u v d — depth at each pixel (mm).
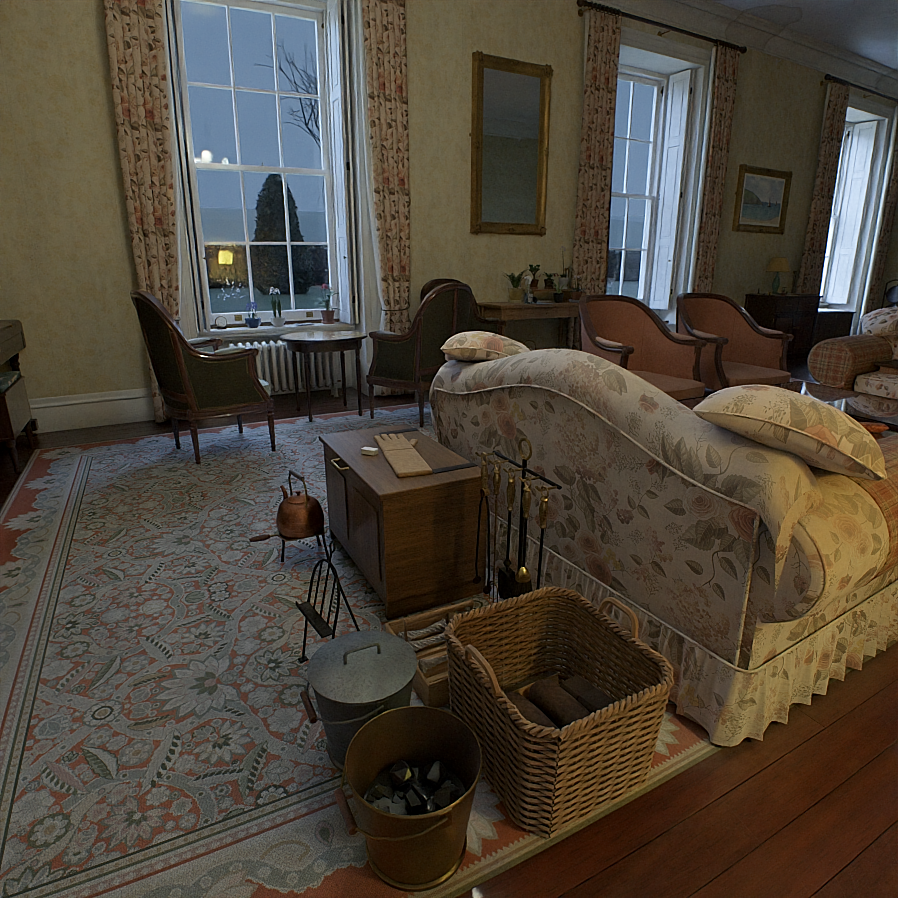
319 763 1304
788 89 6318
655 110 6116
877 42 6006
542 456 1773
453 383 2160
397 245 4546
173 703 1477
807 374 6028
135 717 1426
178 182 3858
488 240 5091
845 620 1486
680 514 1347
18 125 3369
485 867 1071
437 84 4499
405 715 1165
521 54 4750
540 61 4846
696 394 3425
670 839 1126
